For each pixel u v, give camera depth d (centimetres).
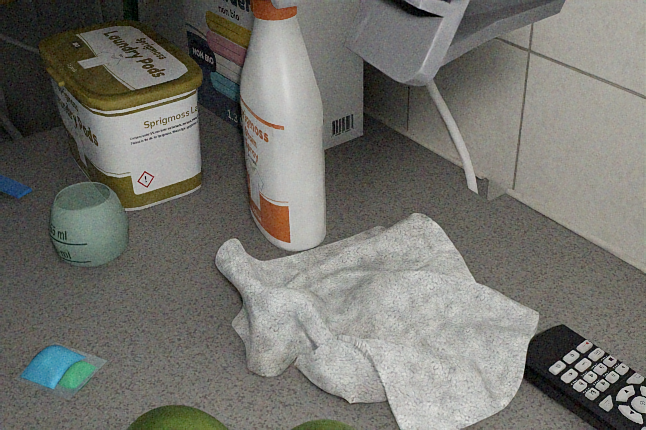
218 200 75.4
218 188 77.2
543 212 71.7
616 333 58.7
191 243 69.6
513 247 68.0
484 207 73.2
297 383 55.3
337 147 83.4
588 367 52.7
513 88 70.3
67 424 52.7
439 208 73.3
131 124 68.9
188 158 74.0
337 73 79.5
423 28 17.6
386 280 58.0
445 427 51.0
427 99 80.6
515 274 64.9
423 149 82.6
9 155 83.8
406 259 63.8
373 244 63.0
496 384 53.4
